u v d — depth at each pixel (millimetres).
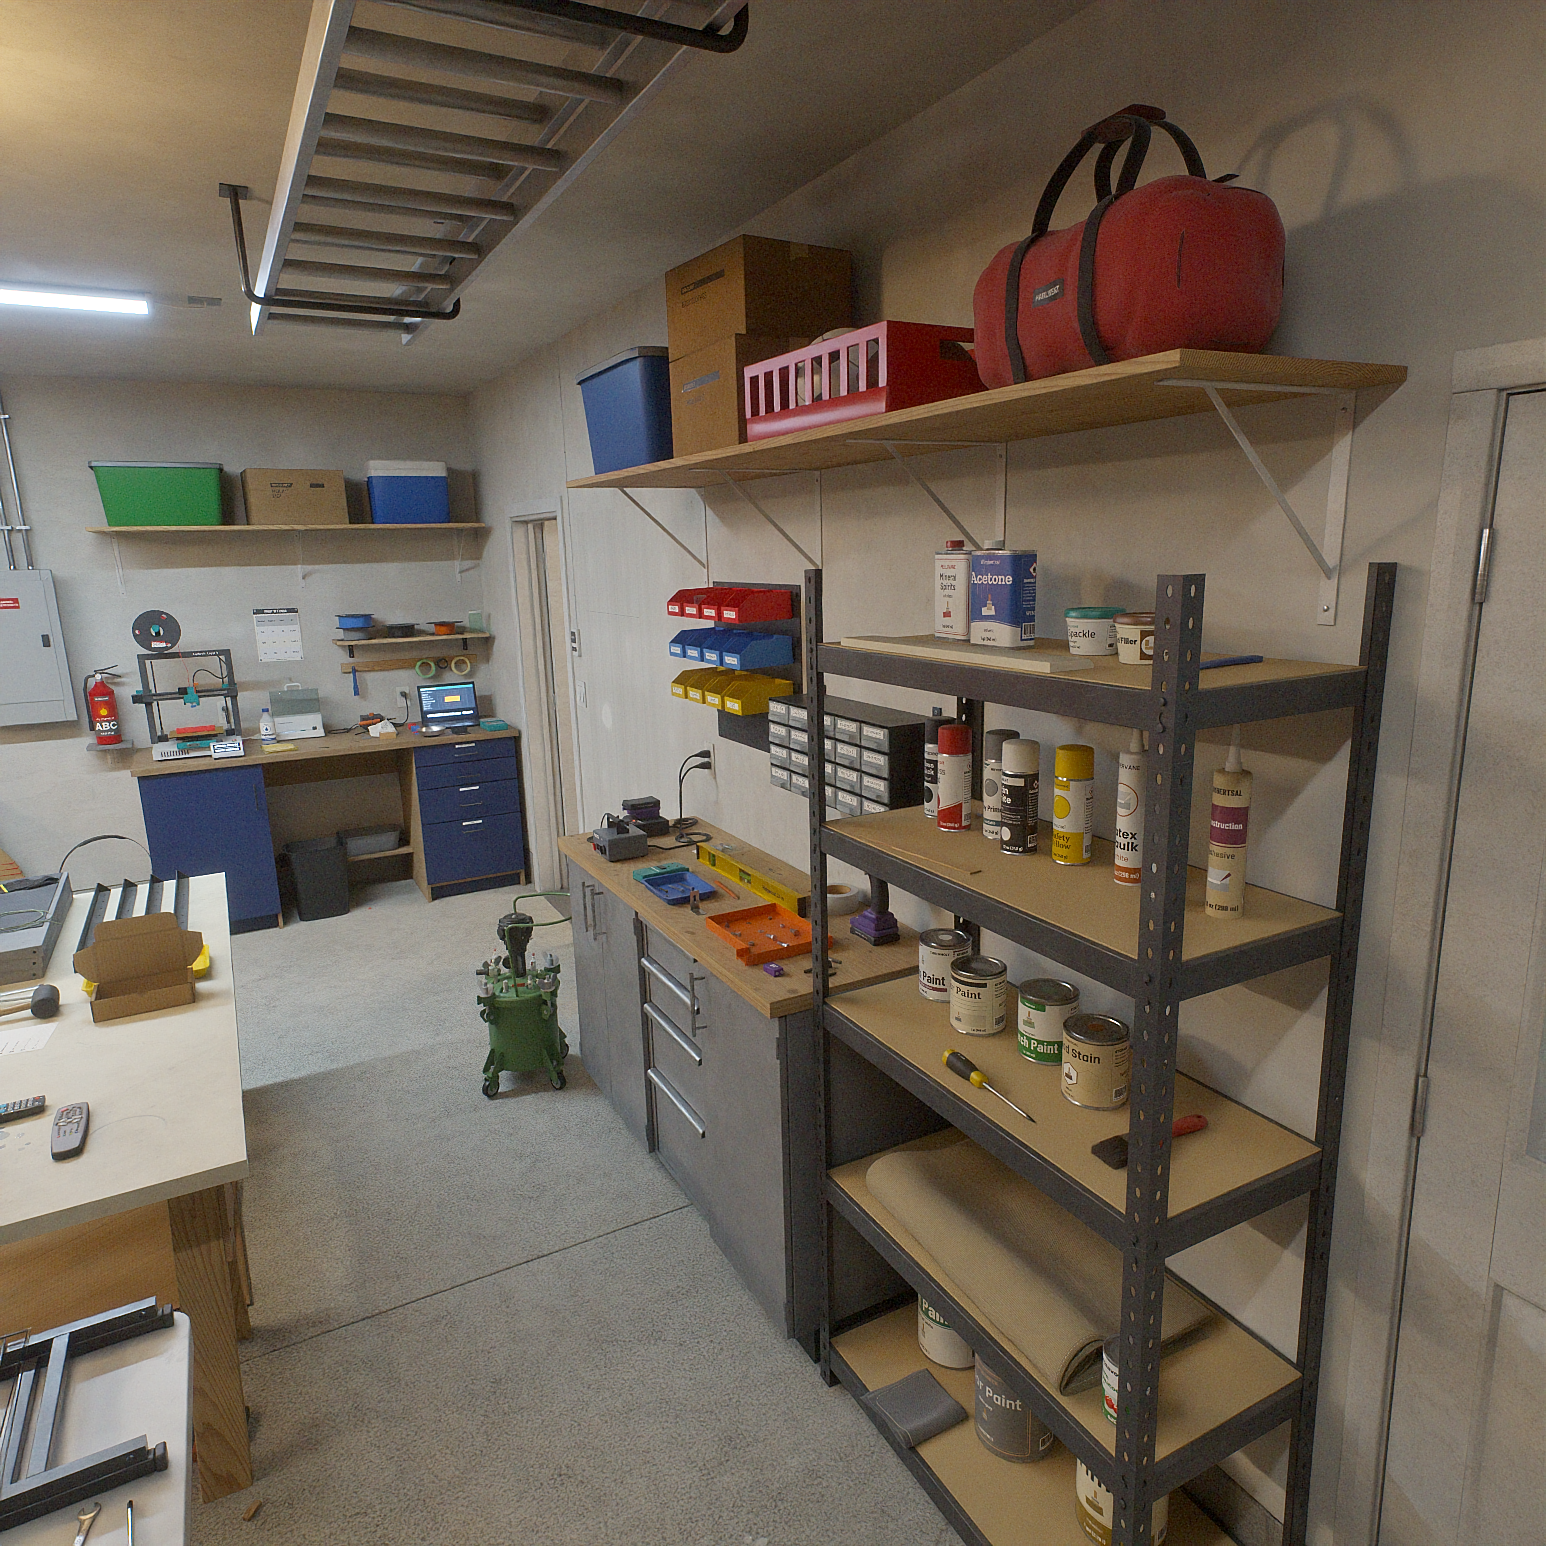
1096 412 1602
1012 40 1860
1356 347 1427
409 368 4950
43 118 2101
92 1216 1815
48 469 5042
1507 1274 1412
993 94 1967
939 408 1561
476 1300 2650
